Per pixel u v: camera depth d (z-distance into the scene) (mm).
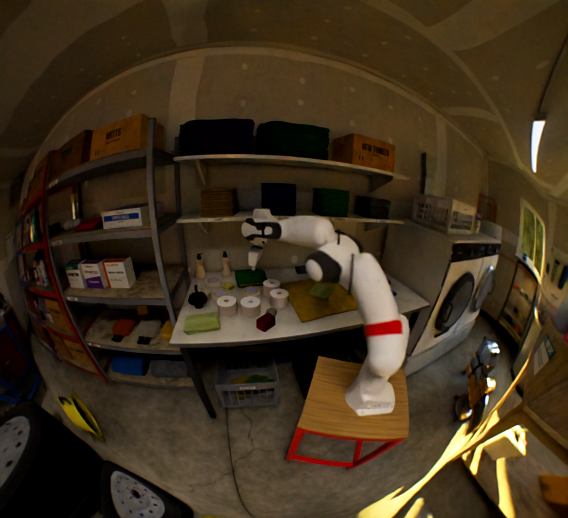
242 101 1026
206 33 580
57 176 514
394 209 1540
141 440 686
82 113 648
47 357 675
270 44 831
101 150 638
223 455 790
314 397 652
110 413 771
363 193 1428
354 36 590
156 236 800
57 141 599
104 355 1225
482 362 841
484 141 1180
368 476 541
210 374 1454
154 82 812
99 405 773
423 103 1206
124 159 644
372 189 1397
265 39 763
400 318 544
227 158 909
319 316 948
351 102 1144
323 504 320
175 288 1040
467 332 1530
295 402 1252
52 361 729
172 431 878
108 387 1014
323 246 580
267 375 1488
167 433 847
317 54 933
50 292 698
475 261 1029
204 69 871
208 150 885
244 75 951
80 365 966
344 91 1102
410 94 1159
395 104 1189
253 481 608
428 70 622
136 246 1207
